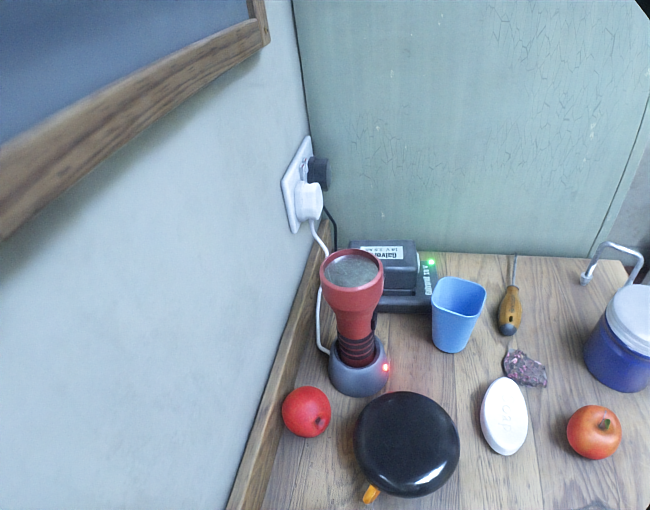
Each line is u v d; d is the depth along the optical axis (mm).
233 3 285
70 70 145
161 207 232
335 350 476
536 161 523
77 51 147
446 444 357
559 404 426
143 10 185
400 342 533
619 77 413
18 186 120
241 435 373
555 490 353
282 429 452
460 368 487
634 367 383
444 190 592
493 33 424
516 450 379
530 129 493
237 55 282
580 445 353
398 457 355
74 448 167
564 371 458
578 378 446
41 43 129
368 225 675
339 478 403
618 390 417
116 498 195
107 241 189
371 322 412
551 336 501
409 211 635
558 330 507
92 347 181
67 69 144
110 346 193
